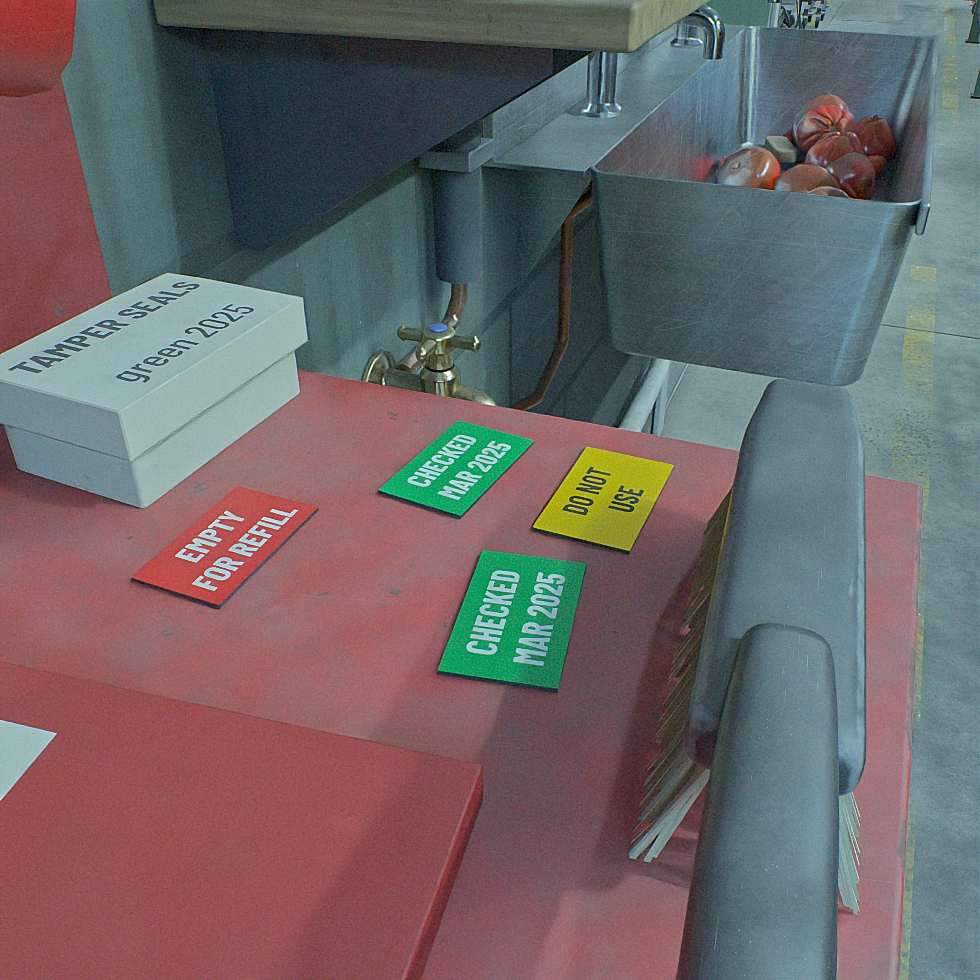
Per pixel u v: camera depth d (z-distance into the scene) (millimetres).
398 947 204
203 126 550
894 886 231
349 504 365
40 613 314
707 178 1439
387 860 222
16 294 423
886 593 320
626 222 920
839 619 218
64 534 350
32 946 204
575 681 288
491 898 229
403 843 225
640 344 996
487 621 307
